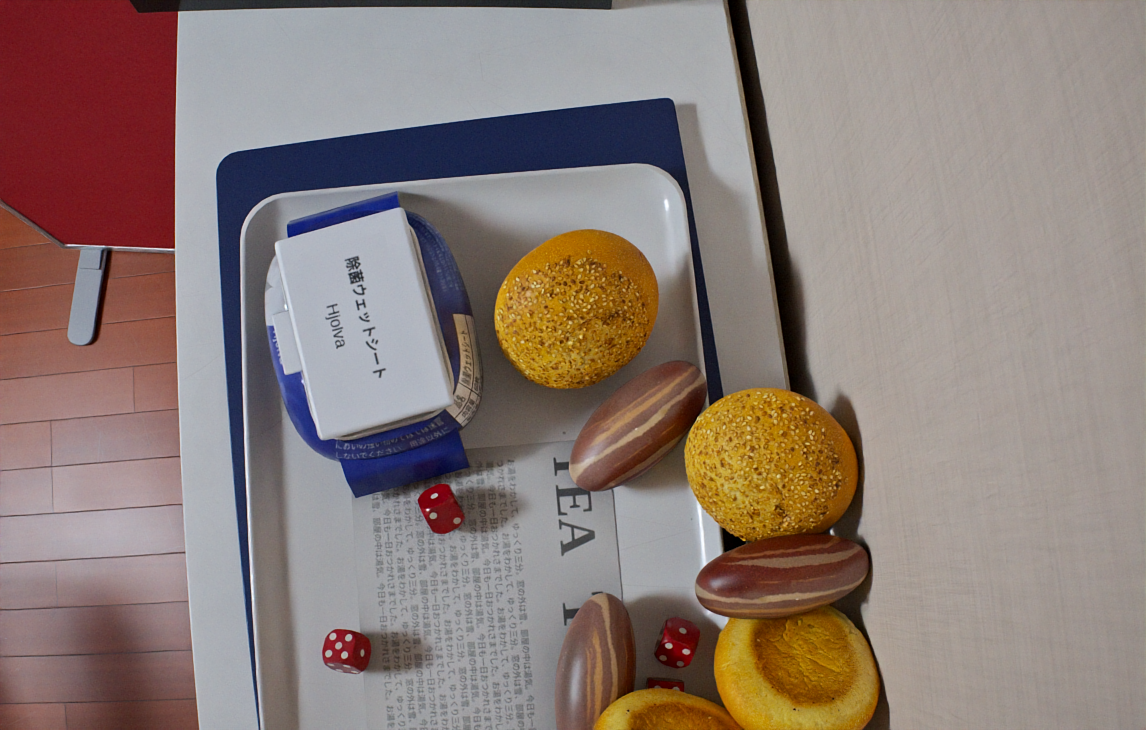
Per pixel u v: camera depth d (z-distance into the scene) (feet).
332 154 1.739
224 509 1.643
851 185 1.388
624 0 1.833
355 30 1.819
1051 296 0.857
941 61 1.034
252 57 1.808
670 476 1.620
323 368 1.490
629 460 1.523
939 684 1.198
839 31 1.355
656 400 1.531
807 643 1.456
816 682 1.403
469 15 1.825
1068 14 0.764
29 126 3.931
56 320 5.638
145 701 5.207
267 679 1.530
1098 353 0.784
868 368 1.397
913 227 1.175
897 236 1.232
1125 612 0.760
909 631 1.301
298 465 1.621
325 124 1.781
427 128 1.749
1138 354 0.723
